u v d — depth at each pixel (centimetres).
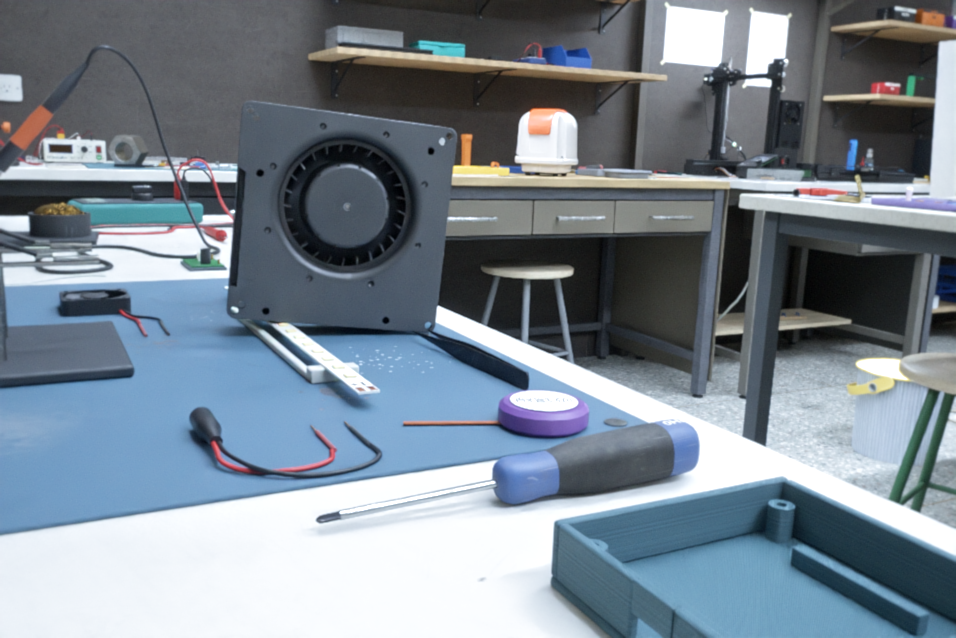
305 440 33.3
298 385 40.6
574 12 327.1
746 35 367.0
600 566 21.2
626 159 350.9
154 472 29.7
